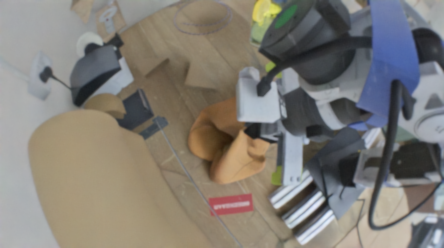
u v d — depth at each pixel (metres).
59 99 0.309
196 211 0.366
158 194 0.213
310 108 0.136
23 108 0.156
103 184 0.125
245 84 0.142
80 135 0.131
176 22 0.502
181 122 0.418
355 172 0.286
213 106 0.377
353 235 0.329
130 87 0.443
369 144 0.372
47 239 0.094
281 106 0.153
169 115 0.422
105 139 0.159
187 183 0.383
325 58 0.081
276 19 0.106
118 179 0.144
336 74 0.086
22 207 0.078
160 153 0.399
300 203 0.362
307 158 0.397
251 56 0.465
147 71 0.430
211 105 0.389
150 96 0.435
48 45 0.282
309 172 0.355
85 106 0.287
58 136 0.111
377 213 0.343
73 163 0.111
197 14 0.511
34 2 0.155
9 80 0.109
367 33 0.075
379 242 0.305
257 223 0.359
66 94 0.353
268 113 0.139
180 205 0.261
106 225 0.103
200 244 0.212
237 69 0.454
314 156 0.362
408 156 0.146
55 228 0.074
